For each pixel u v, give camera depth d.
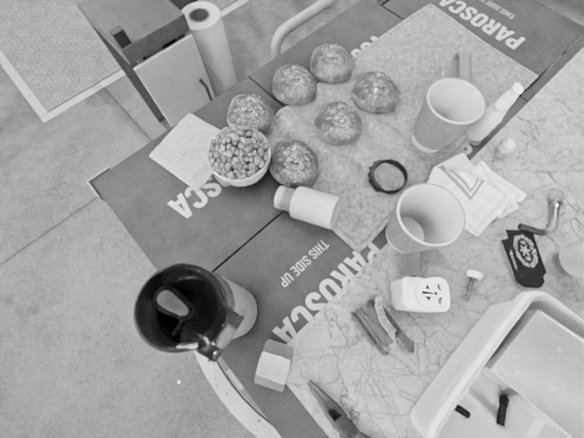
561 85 0.650
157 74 1.076
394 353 0.459
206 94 1.309
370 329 0.436
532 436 0.418
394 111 0.624
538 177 0.568
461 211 0.427
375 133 0.598
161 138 0.609
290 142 0.553
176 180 0.573
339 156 0.573
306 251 0.520
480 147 0.595
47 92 1.799
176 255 0.519
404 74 0.661
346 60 0.628
